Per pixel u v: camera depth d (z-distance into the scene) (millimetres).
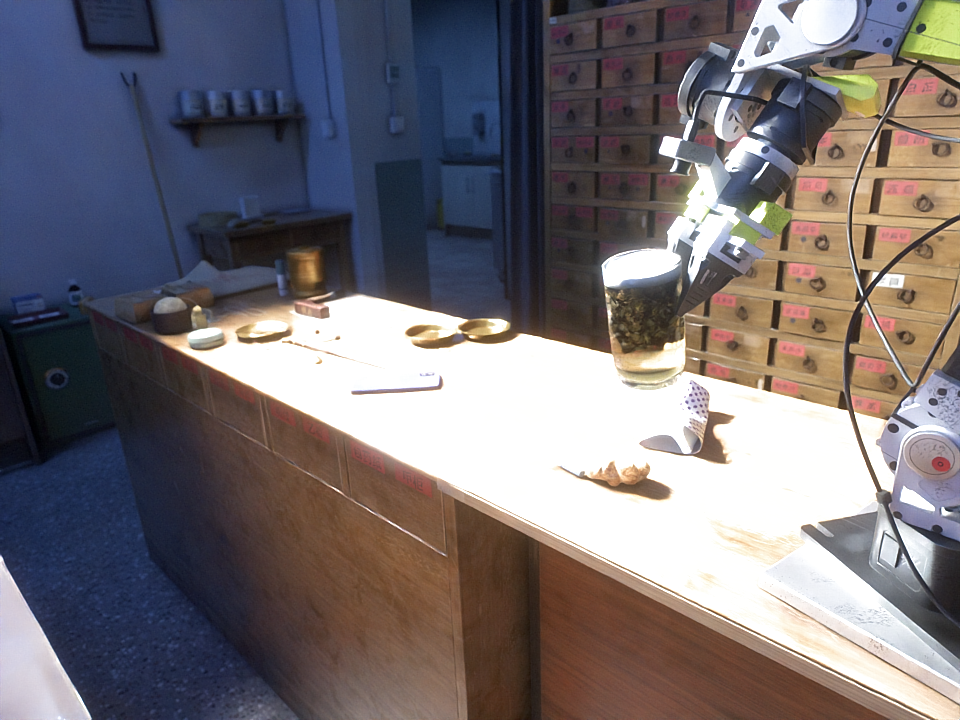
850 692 547
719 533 735
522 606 1057
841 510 766
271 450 1263
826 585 623
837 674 552
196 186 3622
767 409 1029
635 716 959
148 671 1736
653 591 669
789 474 846
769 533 731
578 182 2151
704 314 1970
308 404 1129
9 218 3060
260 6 3659
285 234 3580
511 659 1067
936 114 1442
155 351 1589
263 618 1559
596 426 1000
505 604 1022
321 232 3734
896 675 543
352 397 1150
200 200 3653
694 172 1868
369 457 1012
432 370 1256
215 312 1731
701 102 584
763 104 605
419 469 911
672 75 1835
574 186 2157
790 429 962
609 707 994
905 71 1466
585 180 2130
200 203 3656
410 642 1079
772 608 622
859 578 617
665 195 1949
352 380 1226
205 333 1444
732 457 893
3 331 2918
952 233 1486
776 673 771
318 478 1159
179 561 1951
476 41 7614
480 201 7439
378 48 3666
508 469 890
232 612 1719
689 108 646
